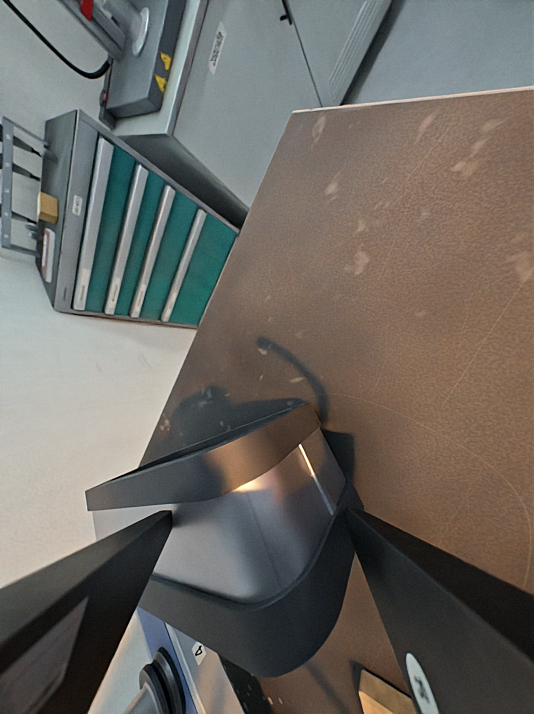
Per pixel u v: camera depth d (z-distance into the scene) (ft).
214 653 0.566
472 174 0.325
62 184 2.146
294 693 0.523
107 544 0.196
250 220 0.602
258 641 0.195
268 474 0.257
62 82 2.701
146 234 2.696
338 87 3.110
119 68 2.519
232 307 0.649
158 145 2.656
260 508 0.236
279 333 0.544
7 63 2.405
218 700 0.508
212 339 0.708
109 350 2.417
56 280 2.396
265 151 2.972
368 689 0.392
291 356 0.523
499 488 0.310
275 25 2.236
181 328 4.043
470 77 2.648
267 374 0.568
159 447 0.937
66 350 2.101
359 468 0.427
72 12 2.190
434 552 0.185
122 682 0.750
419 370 0.367
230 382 0.656
